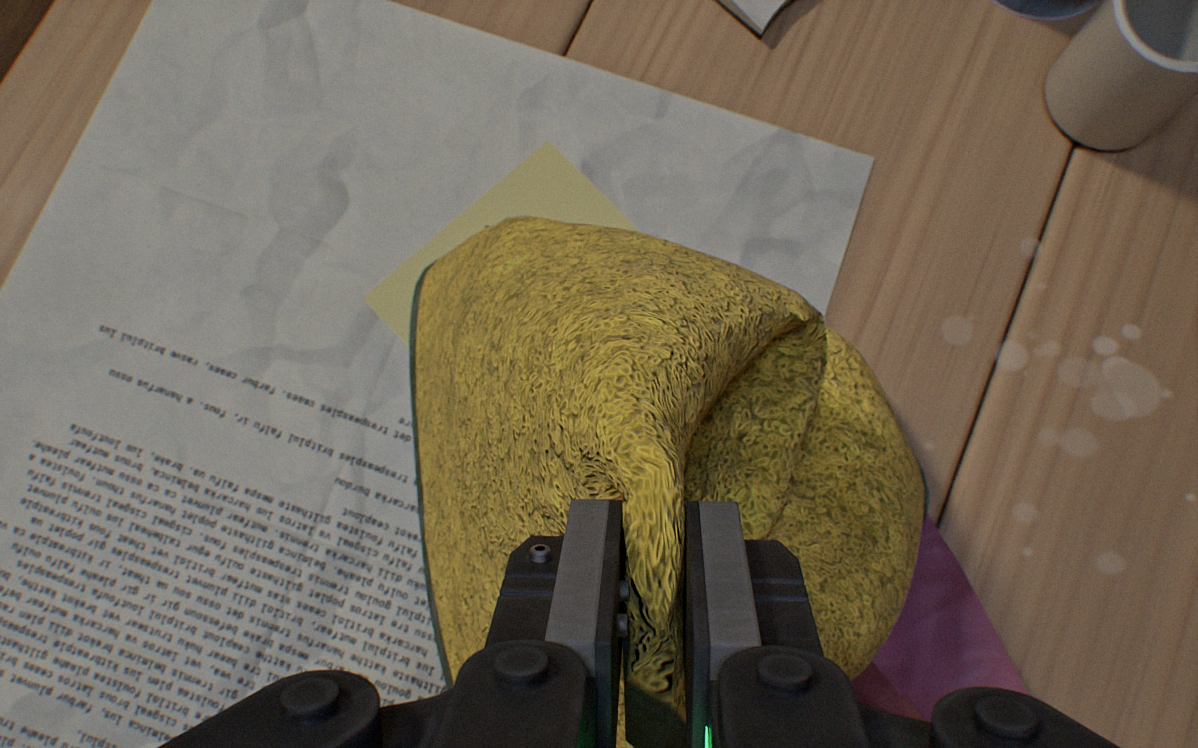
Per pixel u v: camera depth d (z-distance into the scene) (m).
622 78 0.344
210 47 0.346
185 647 0.298
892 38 0.349
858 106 0.343
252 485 0.310
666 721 0.136
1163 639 0.301
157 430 0.314
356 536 0.307
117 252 0.328
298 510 0.308
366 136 0.338
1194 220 0.333
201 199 0.332
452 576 0.249
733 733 0.091
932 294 0.327
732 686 0.098
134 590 0.302
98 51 0.346
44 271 0.326
